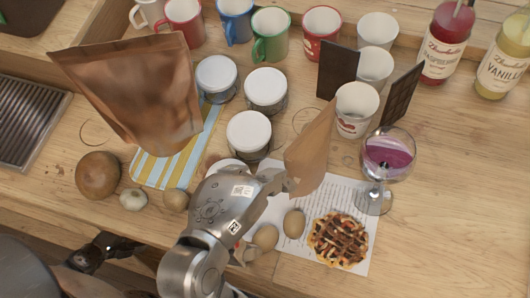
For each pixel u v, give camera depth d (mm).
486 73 872
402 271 790
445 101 934
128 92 760
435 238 811
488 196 836
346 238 798
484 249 794
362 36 973
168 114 816
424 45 878
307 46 973
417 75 796
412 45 981
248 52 1038
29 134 964
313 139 738
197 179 905
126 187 911
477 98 931
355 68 835
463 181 854
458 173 862
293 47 1033
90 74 735
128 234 867
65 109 1007
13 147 957
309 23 984
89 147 961
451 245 803
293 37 1046
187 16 1058
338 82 891
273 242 793
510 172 853
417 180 863
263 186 530
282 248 826
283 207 861
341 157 898
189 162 920
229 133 869
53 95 1005
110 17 1028
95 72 733
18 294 411
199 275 460
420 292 772
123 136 919
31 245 1832
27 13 878
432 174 865
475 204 832
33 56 937
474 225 815
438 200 842
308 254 817
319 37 929
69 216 907
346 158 896
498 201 831
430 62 884
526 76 944
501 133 891
